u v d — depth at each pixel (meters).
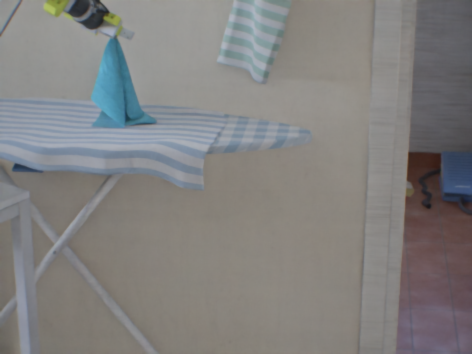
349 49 2.779
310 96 2.832
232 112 2.870
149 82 2.868
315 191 2.919
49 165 2.511
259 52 2.728
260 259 3.003
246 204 2.953
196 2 2.782
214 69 2.836
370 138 2.838
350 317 3.032
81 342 3.155
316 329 3.056
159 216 2.993
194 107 2.877
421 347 3.481
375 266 2.957
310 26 2.770
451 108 4.903
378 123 2.822
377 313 3.004
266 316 3.060
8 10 2.844
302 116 2.853
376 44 2.753
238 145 2.547
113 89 2.632
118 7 2.809
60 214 3.025
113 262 3.056
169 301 3.078
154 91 2.874
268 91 2.840
